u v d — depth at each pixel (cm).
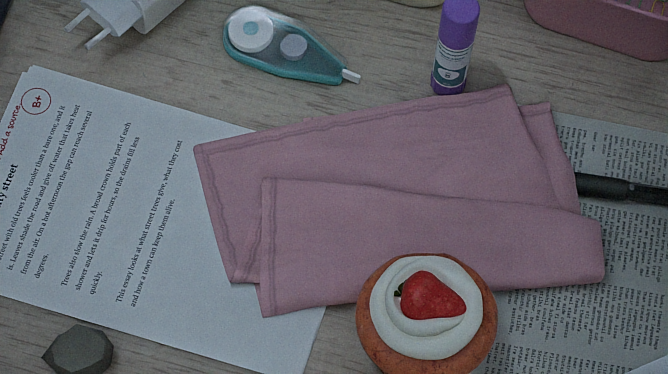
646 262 97.0
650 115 101.5
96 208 97.3
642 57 102.7
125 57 102.1
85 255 96.0
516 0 104.9
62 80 101.2
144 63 102.0
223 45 102.7
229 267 95.8
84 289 95.0
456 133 99.8
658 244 97.5
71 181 98.1
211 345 93.8
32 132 99.4
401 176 98.6
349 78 101.2
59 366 91.2
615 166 99.7
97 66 101.8
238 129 100.0
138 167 98.6
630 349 94.5
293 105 101.0
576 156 99.9
